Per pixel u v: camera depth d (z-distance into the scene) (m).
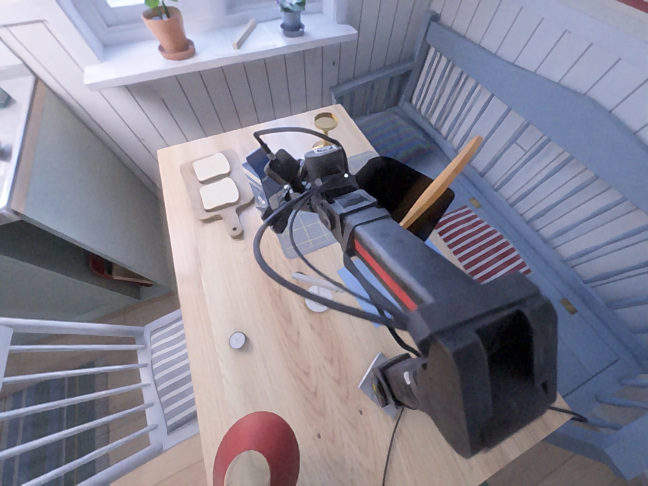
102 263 1.010
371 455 0.463
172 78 0.955
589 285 0.937
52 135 0.767
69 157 0.805
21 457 1.003
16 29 0.704
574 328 0.872
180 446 1.035
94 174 0.901
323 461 0.458
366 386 0.508
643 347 0.801
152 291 1.204
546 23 0.786
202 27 0.953
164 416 0.714
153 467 1.001
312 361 0.538
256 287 0.617
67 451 1.015
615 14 0.653
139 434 0.649
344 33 0.975
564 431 0.671
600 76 0.718
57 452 1.013
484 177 1.192
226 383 0.515
